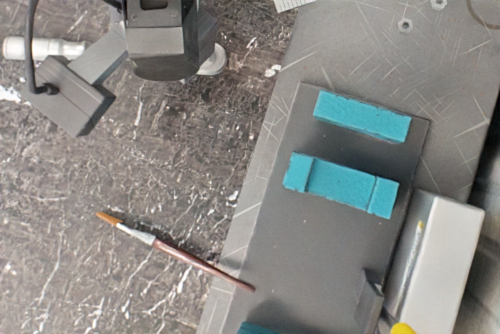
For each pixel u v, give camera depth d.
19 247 0.995
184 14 0.751
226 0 1.033
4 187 1.004
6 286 0.989
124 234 0.998
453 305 0.796
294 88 1.022
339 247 0.979
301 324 0.968
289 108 1.019
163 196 1.003
